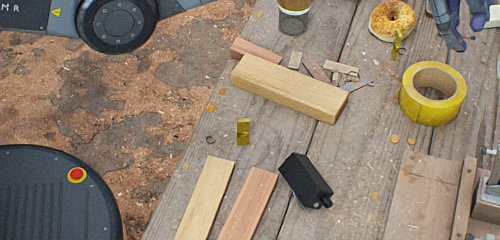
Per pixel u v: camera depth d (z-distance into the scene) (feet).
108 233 5.535
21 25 2.854
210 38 8.204
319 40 4.385
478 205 3.393
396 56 4.241
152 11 2.971
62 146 7.183
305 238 3.482
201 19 8.414
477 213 3.440
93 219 5.617
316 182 3.494
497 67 4.204
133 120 7.408
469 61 4.274
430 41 4.385
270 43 4.366
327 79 4.158
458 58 4.290
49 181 5.852
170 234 3.495
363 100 4.067
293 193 3.666
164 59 7.984
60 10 2.871
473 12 3.149
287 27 4.456
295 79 4.036
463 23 4.495
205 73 7.845
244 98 4.074
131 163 7.049
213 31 8.281
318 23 4.485
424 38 4.402
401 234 3.426
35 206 5.692
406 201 3.550
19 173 5.903
